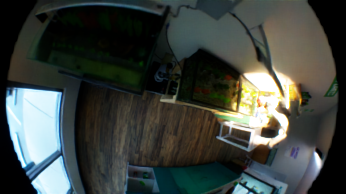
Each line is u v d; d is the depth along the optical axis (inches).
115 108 53.63
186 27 22.29
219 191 35.95
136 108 58.01
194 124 71.00
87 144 44.96
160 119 62.78
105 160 48.47
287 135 70.23
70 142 33.76
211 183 43.52
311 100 19.58
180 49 34.55
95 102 49.16
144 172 52.64
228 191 39.77
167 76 32.22
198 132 72.14
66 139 30.13
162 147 62.55
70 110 35.39
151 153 59.84
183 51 35.50
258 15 10.02
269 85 36.44
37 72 9.98
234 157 90.74
